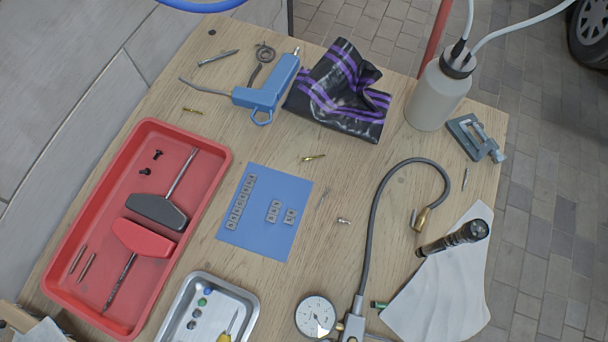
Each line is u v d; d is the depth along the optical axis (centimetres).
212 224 46.4
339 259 45.0
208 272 43.8
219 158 50.0
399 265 44.9
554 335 118.3
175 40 63.7
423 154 51.7
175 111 53.4
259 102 51.6
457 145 52.5
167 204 44.6
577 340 117.4
